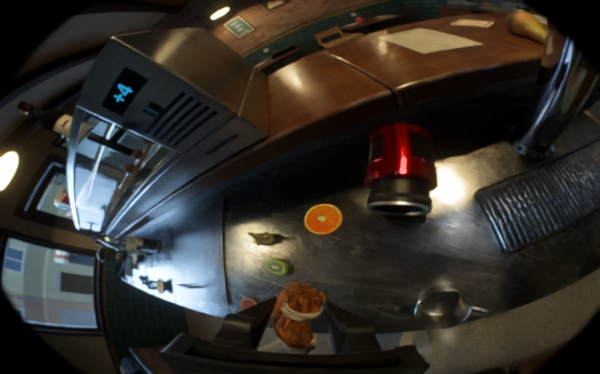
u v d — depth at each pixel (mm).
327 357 62
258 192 476
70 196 274
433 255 224
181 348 53
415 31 220
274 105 293
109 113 136
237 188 535
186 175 304
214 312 367
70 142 144
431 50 171
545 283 102
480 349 382
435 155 287
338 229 323
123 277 966
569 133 131
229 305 358
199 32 190
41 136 802
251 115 226
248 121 213
